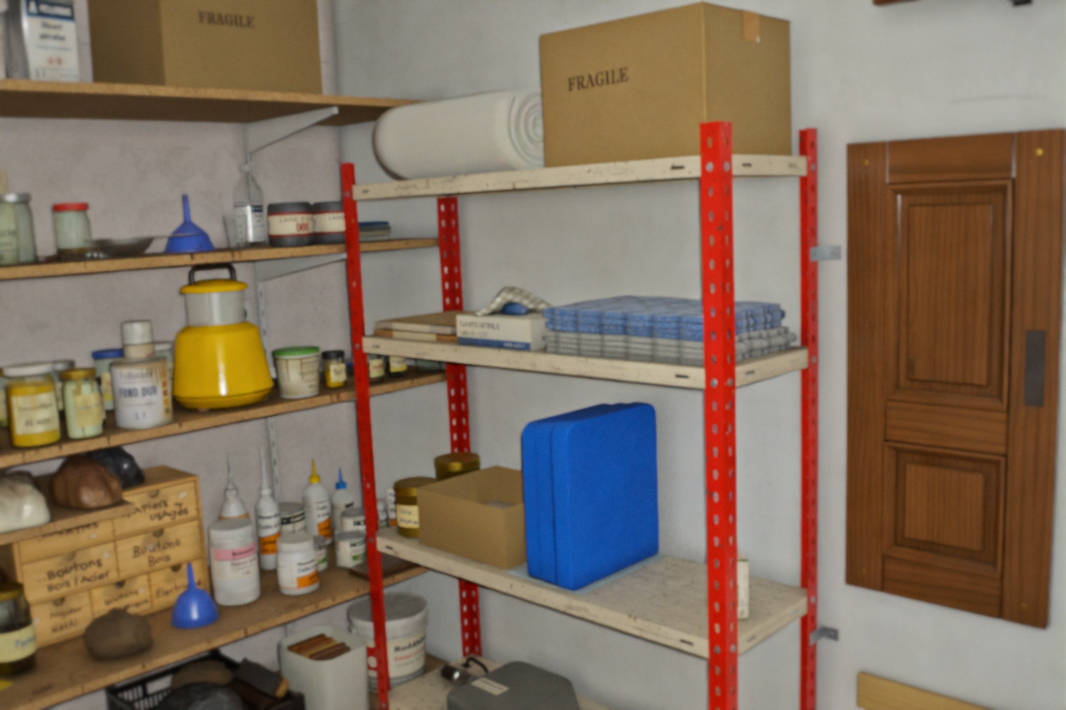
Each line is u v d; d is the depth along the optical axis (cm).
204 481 255.5
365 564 248.3
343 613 290.0
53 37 183.8
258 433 265.9
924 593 174.0
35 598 207.5
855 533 181.8
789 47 175.4
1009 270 156.4
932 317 167.0
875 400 175.7
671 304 184.8
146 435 196.8
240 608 227.3
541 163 202.5
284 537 238.1
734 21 162.6
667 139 164.6
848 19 171.9
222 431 258.2
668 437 211.9
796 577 194.6
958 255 162.6
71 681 192.2
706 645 170.7
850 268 175.6
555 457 191.3
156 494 243.0
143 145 237.5
